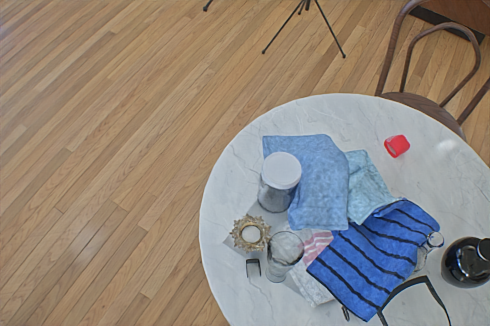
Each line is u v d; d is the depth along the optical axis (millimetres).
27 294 1454
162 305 1466
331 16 2345
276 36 2099
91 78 2025
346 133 972
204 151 1820
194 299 1483
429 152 954
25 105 1923
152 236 1605
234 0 2385
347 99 1028
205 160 1796
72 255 1546
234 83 2036
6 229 1585
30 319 1406
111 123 1882
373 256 771
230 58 2126
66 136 1835
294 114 995
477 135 1933
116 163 1771
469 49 2269
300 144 923
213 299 1486
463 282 710
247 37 2216
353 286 743
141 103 1949
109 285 1494
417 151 954
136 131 1863
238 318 743
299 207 800
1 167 1736
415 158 943
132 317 1437
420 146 962
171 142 1839
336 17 2343
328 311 755
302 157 868
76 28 2222
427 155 949
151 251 1572
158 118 1906
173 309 1460
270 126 974
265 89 2022
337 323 743
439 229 775
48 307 1435
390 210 784
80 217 1631
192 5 2348
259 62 2118
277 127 973
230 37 2211
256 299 763
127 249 1571
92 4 2338
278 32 2087
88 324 1413
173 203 1683
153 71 2060
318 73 2095
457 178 919
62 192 1686
